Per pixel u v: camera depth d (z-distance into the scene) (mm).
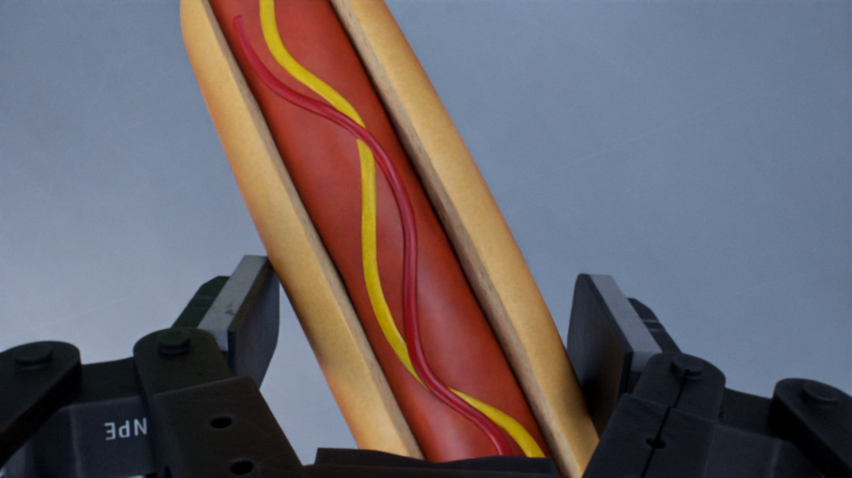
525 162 360
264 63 139
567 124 359
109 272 345
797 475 106
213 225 347
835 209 382
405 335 133
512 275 136
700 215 374
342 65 140
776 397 108
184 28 143
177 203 344
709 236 376
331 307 134
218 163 343
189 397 87
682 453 83
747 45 364
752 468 108
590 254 371
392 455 90
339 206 136
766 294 385
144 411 105
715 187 373
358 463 88
